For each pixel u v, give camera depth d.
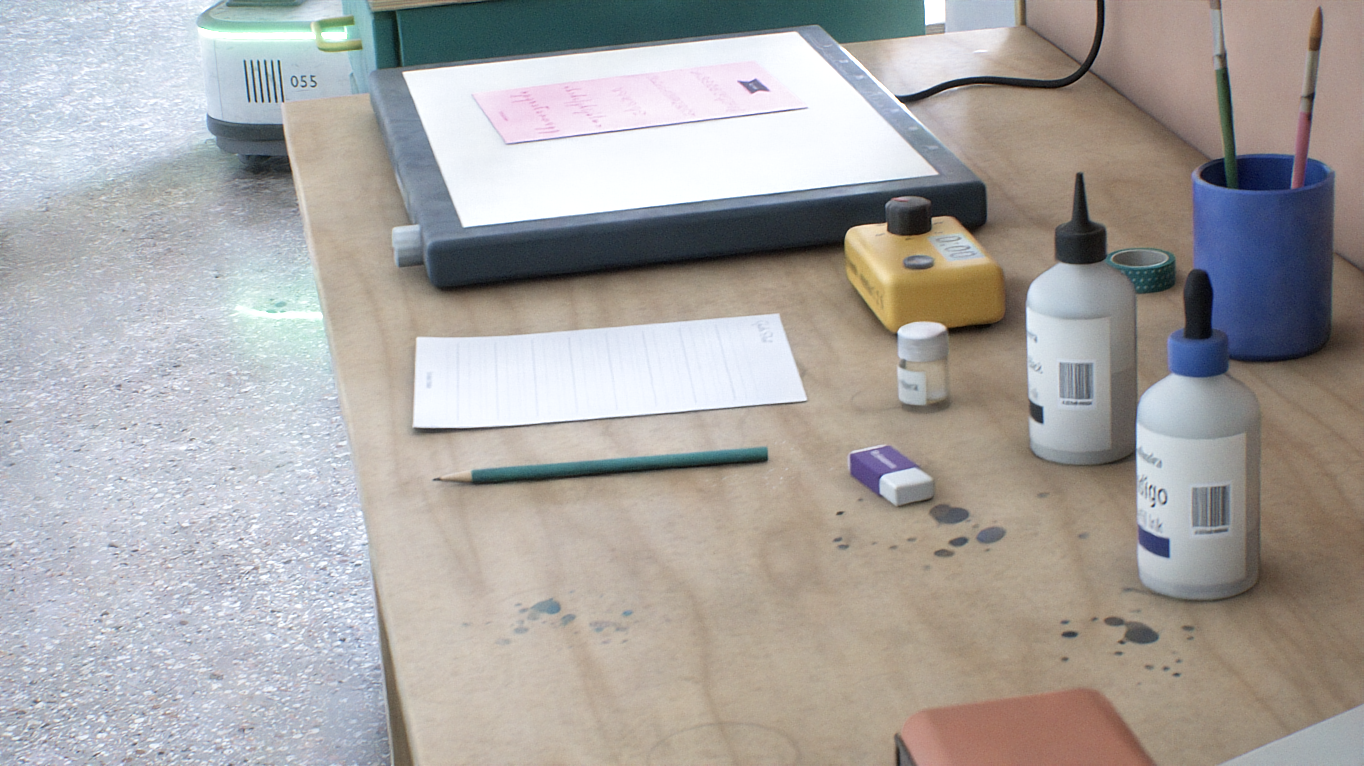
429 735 1.212
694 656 1.268
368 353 1.677
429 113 2.051
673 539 1.392
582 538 1.400
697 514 1.419
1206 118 1.952
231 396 3.864
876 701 1.216
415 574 1.371
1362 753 1.128
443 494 1.464
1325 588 1.293
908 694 1.220
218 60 4.840
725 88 2.062
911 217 1.691
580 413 1.559
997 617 1.286
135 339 4.115
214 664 3.074
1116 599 1.296
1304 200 1.541
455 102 2.076
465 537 1.410
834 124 1.955
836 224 1.799
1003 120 2.071
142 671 3.069
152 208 4.747
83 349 4.087
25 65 5.782
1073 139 2.012
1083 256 1.425
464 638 1.300
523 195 1.840
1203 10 1.932
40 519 3.493
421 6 2.307
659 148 1.926
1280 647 1.240
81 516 3.494
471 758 1.190
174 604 3.229
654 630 1.296
